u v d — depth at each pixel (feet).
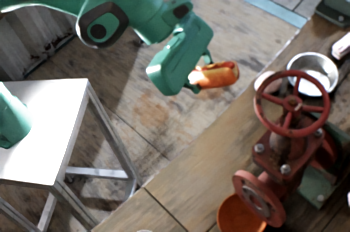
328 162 2.280
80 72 8.710
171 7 2.465
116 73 8.196
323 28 3.181
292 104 1.855
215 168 3.123
